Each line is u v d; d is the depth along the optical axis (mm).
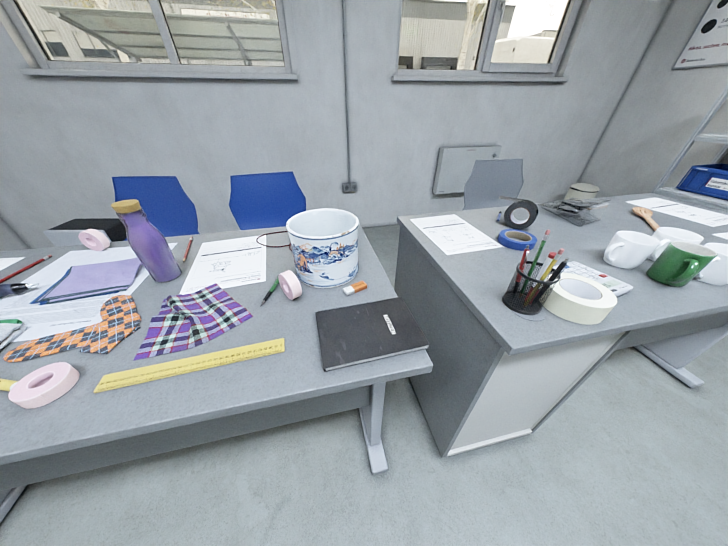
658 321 550
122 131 1788
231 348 482
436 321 815
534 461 937
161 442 654
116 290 621
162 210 1391
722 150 1877
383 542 768
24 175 1815
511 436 964
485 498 851
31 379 404
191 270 704
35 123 1672
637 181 2407
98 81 1621
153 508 834
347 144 2142
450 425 815
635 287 635
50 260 751
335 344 475
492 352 557
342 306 579
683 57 2027
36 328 527
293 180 1395
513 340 496
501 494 860
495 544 764
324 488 874
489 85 2125
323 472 911
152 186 1330
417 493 862
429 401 969
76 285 634
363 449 970
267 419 703
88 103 1669
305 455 954
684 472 912
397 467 922
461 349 685
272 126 1961
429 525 798
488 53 2042
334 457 949
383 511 825
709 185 1751
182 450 971
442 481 889
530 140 2495
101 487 881
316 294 616
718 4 1839
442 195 2640
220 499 852
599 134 2623
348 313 544
